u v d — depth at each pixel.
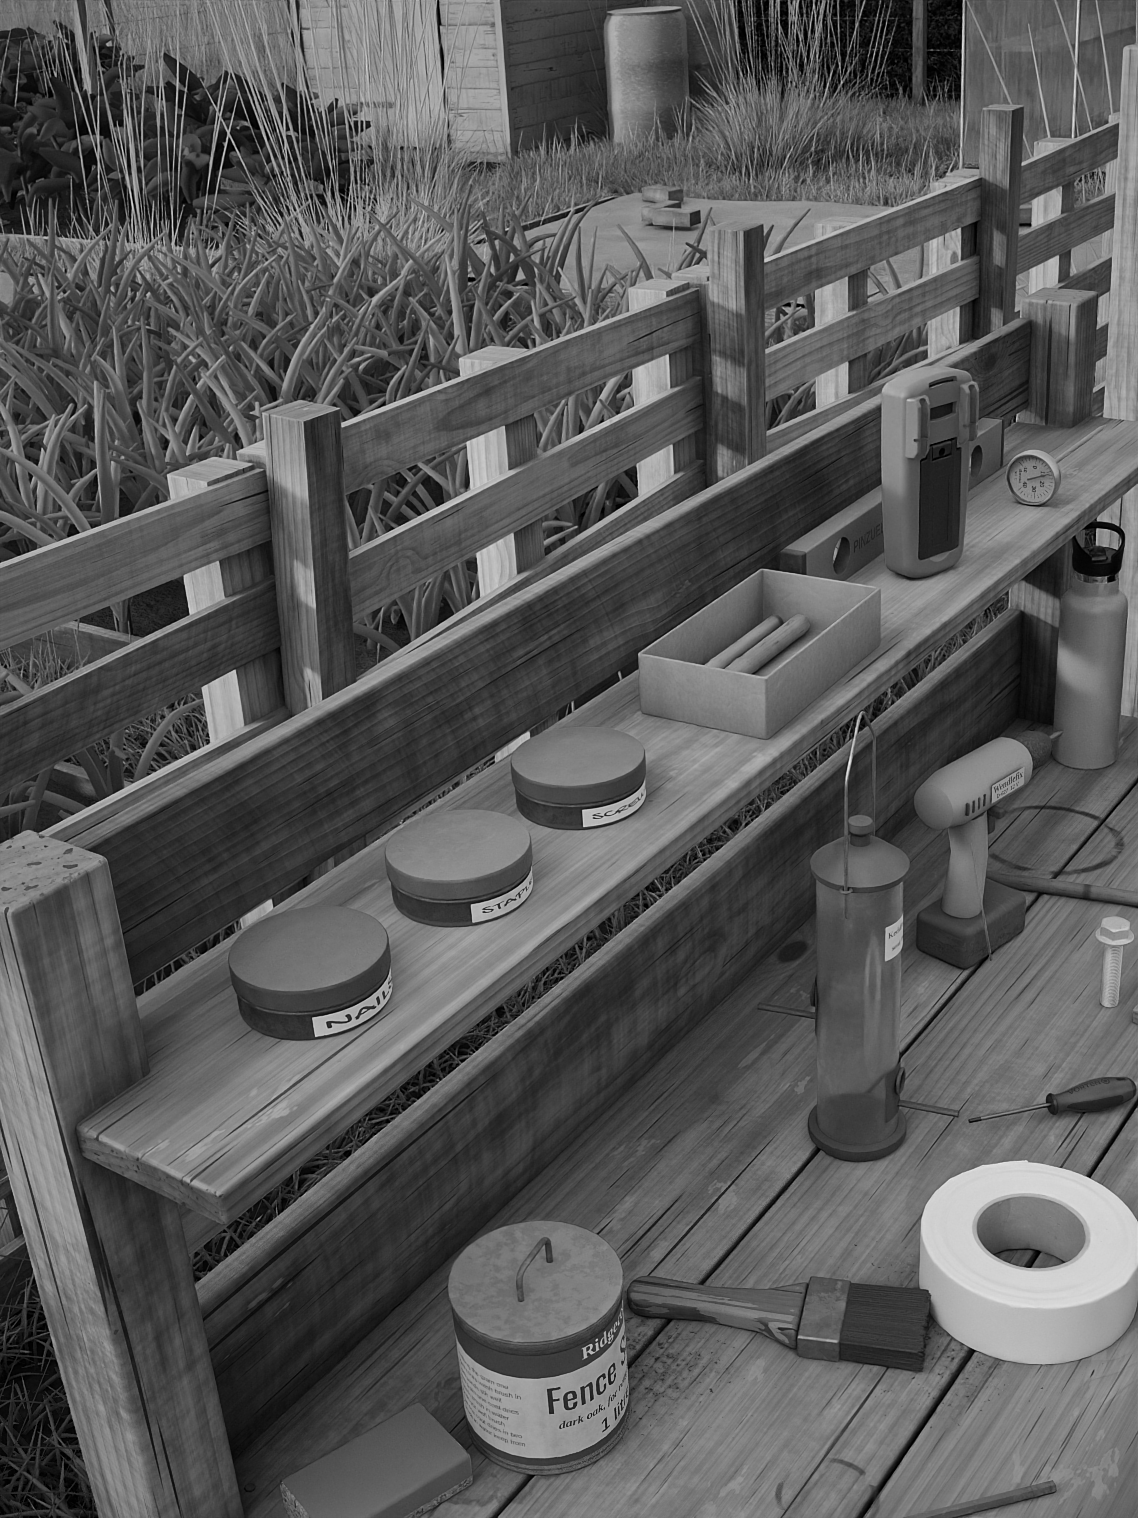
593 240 6.471
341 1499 1.148
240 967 1.037
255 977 1.027
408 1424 1.202
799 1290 1.309
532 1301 1.172
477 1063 1.378
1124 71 2.027
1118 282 2.128
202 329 4.955
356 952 1.044
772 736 1.345
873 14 13.601
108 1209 1.005
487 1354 1.157
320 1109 0.971
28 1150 0.996
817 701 1.395
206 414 4.333
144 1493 1.090
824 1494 1.164
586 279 6.467
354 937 1.059
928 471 1.563
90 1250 1.003
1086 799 1.983
